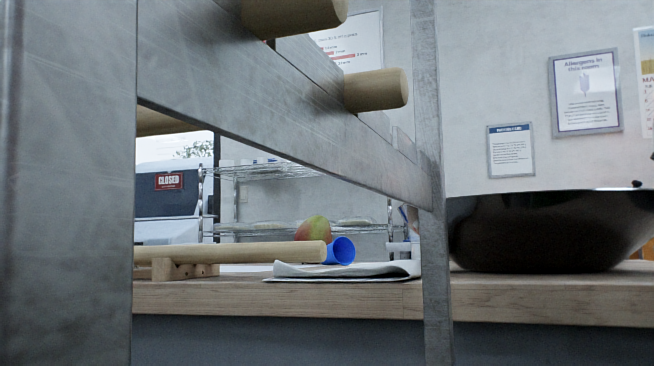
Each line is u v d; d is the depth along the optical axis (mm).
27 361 69
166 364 770
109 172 84
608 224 648
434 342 490
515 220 658
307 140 197
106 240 83
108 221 83
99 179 82
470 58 3098
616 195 628
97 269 81
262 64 164
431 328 493
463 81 3097
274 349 714
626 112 2786
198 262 760
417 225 786
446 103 3118
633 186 2588
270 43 176
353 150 256
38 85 73
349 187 3274
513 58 3013
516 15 3033
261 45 165
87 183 80
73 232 77
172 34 120
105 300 82
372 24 3330
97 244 81
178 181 3797
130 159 89
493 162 2981
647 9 2805
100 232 82
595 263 706
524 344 608
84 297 78
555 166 2876
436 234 500
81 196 79
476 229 696
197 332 758
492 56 3055
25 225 69
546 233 662
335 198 3299
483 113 3038
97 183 82
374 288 629
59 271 74
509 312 575
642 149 2743
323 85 219
